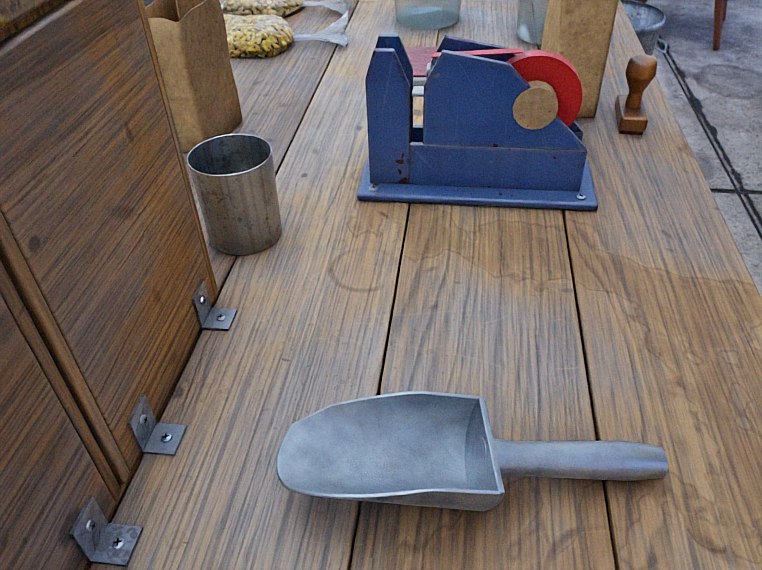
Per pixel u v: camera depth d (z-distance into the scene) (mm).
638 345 457
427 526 358
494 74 533
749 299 490
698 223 565
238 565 345
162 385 425
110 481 366
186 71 623
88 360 336
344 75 833
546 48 731
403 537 354
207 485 382
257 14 1004
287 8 1006
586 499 368
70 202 313
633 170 635
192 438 408
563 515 361
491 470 342
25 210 281
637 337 463
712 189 2163
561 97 552
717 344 456
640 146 671
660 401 419
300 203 609
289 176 647
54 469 313
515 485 376
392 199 602
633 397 422
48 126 293
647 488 372
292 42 909
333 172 650
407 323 481
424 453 379
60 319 310
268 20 902
